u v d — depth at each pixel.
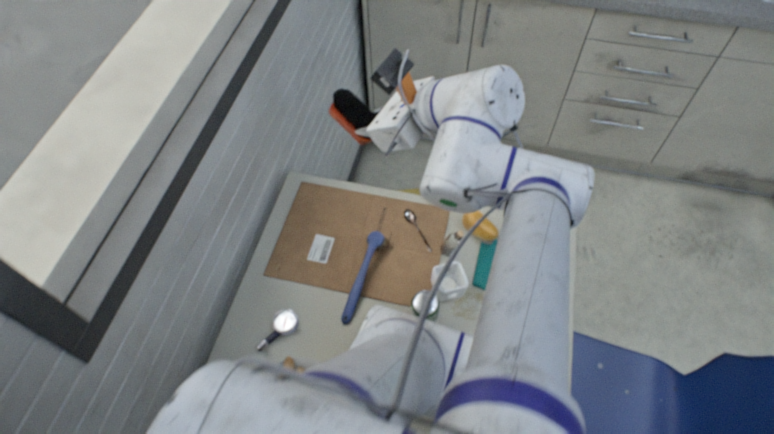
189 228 1.017
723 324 1.932
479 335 0.450
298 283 1.250
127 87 2.727
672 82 1.821
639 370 1.387
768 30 1.544
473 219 1.268
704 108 1.879
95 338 0.788
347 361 0.485
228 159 1.126
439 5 1.788
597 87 1.916
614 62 1.810
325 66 1.670
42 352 0.693
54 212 2.284
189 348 1.108
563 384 0.401
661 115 1.952
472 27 1.830
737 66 1.709
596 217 2.210
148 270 0.905
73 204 2.307
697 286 2.021
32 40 2.969
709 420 1.221
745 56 1.673
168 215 0.925
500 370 0.372
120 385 0.888
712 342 1.894
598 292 2.016
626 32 1.705
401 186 2.323
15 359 0.650
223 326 1.192
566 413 0.352
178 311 1.035
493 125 0.783
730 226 2.171
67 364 0.745
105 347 0.825
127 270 0.836
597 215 2.215
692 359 1.861
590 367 1.399
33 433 0.703
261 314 1.207
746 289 2.009
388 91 0.893
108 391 0.853
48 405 0.722
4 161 2.458
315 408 0.318
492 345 0.421
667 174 2.293
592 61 1.828
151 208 0.883
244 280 1.257
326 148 1.855
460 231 1.203
